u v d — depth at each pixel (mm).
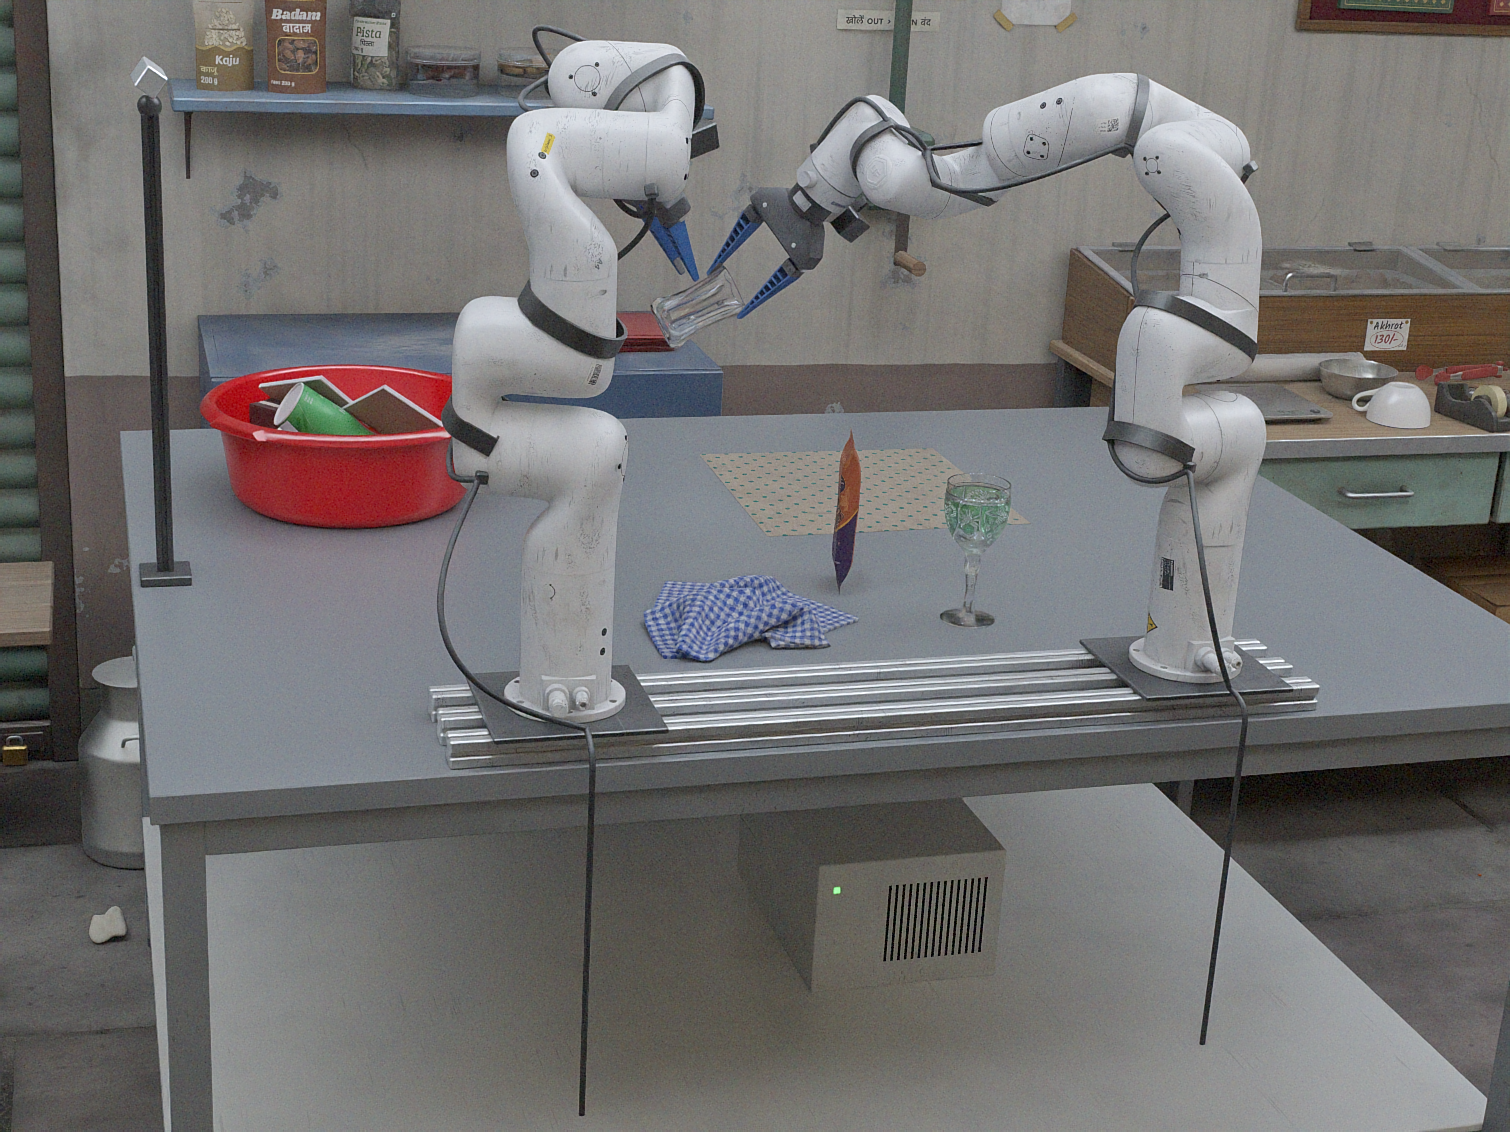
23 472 4017
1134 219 4392
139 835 3774
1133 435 2367
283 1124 2698
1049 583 2882
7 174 3847
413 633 2592
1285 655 2677
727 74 4076
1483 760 4562
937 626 2708
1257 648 2610
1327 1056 2977
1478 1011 3586
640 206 2670
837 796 2372
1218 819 4226
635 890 3322
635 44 2231
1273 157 4431
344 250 3989
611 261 2147
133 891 3725
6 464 4010
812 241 2688
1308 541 3111
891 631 2683
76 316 3898
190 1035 2251
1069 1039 2983
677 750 2303
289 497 2908
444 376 3165
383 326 3940
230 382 3071
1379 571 3001
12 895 3689
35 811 3988
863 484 3255
